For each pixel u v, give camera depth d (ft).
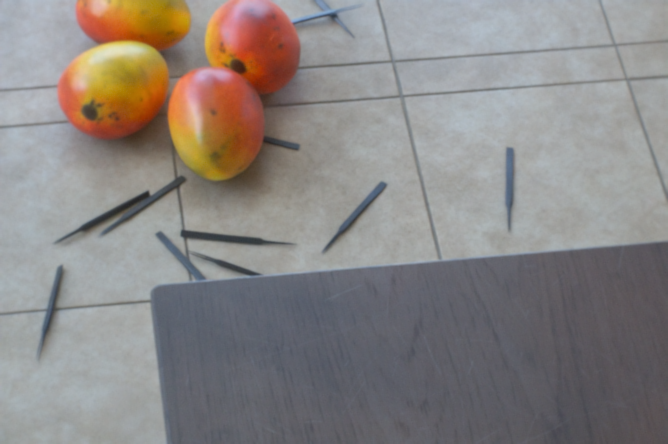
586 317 4.450
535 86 8.484
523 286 4.498
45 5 8.653
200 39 8.563
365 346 4.370
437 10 8.747
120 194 7.980
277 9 8.238
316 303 4.440
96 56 7.961
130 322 7.572
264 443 4.195
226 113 7.807
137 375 7.415
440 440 4.220
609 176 8.164
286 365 4.327
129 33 8.241
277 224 7.918
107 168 8.065
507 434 4.238
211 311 4.412
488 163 8.179
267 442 4.197
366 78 8.460
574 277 4.522
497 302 4.466
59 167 8.057
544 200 8.064
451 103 8.387
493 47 8.616
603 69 8.560
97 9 8.237
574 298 4.483
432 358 4.357
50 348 7.476
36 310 7.592
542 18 8.746
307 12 8.700
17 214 7.888
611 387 4.329
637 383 4.339
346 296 4.457
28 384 7.367
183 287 4.452
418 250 7.865
